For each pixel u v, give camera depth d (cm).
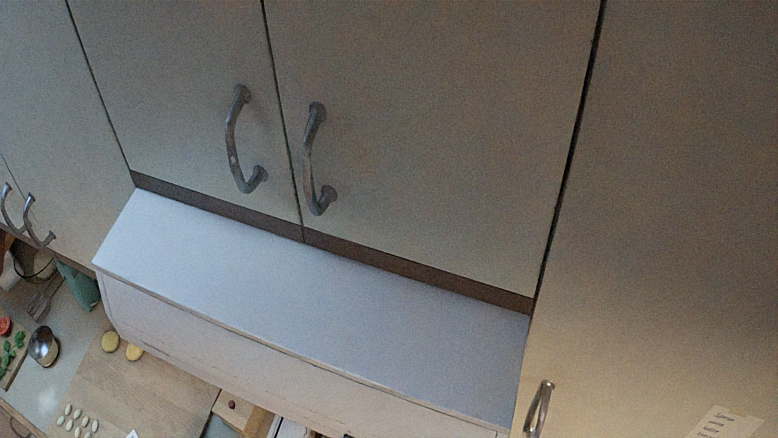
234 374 66.0
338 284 64.6
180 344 67.5
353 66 47.6
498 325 61.1
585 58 39.4
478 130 47.4
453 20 41.4
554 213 50.6
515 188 50.2
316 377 60.9
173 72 56.0
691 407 62.3
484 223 54.6
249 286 64.6
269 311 62.6
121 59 57.6
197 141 62.3
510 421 54.8
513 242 54.9
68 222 92.4
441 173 52.3
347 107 51.0
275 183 62.2
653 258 49.4
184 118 60.4
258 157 60.2
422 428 58.8
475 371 58.1
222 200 68.1
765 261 44.4
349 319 62.0
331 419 63.4
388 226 60.1
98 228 88.4
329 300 63.4
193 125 60.6
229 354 64.6
